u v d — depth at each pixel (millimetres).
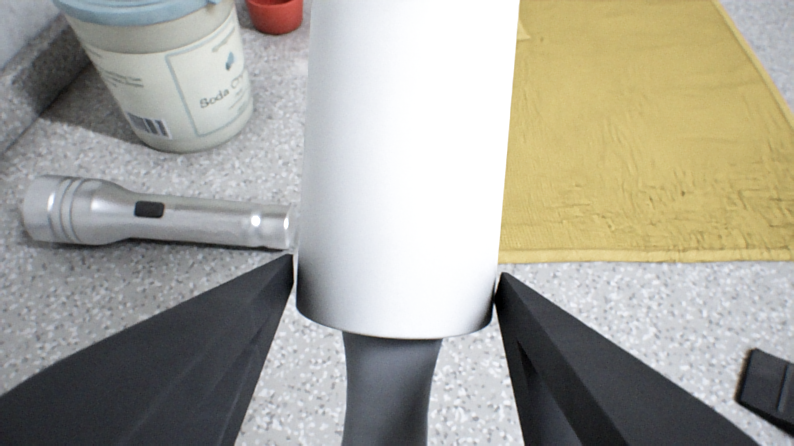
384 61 103
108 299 316
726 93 460
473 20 104
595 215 372
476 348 310
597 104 443
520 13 517
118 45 302
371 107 104
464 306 111
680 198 386
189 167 381
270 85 438
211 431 94
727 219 376
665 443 67
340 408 285
